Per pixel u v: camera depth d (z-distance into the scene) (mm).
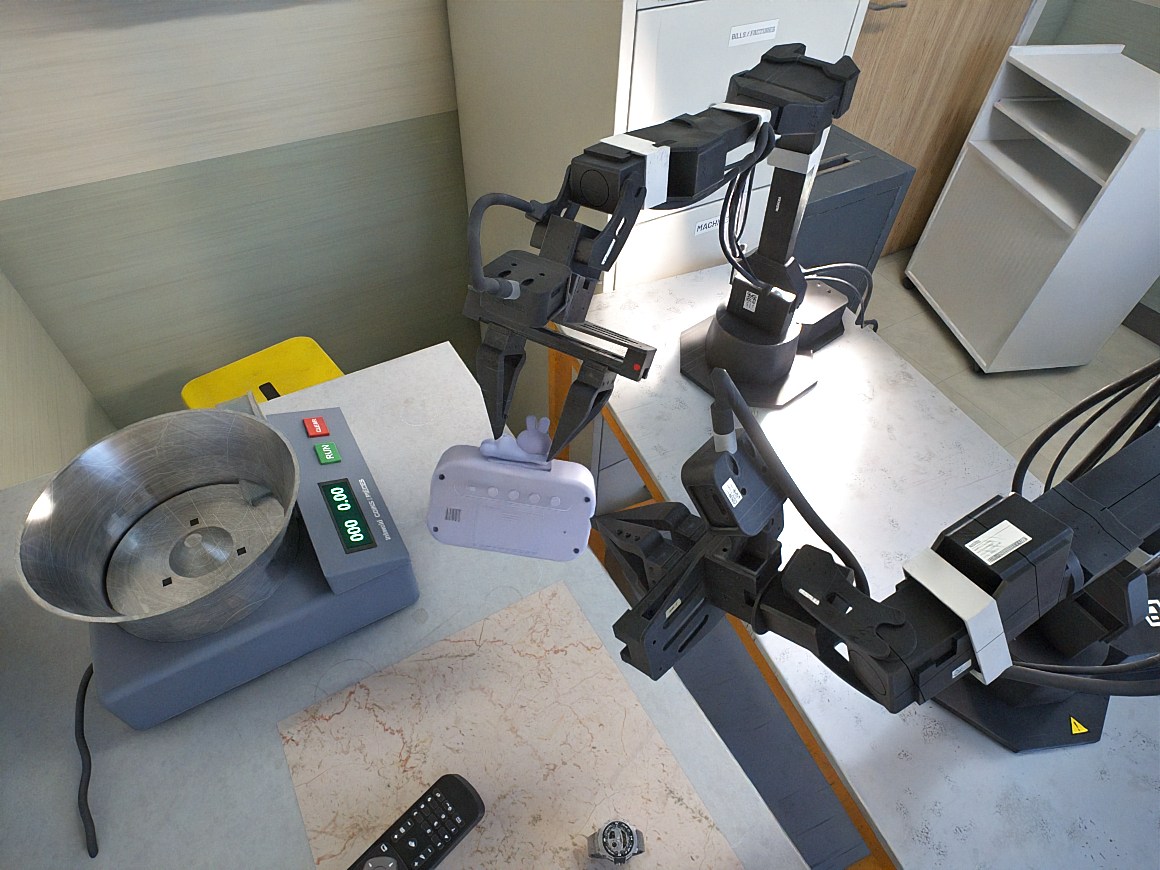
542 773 625
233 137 1275
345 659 695
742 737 1187
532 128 1177
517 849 583
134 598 627
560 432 511
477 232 377
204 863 571
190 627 596
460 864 575
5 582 743
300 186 1400
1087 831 599
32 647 694
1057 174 2105
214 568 650
